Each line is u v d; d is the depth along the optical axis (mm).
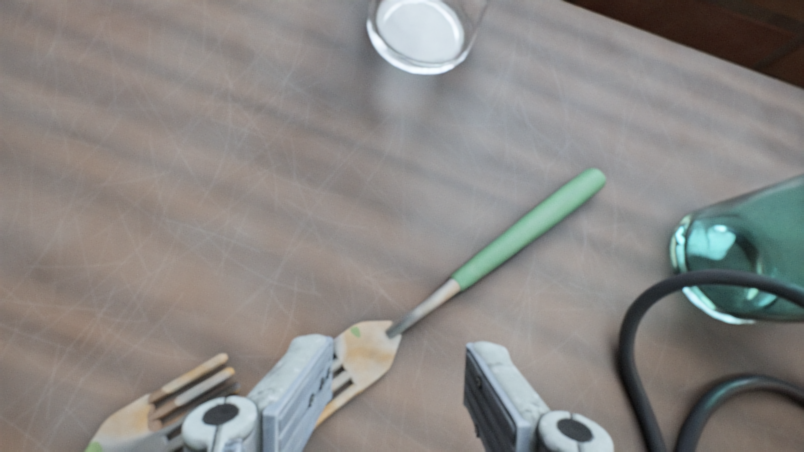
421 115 201
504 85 214
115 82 185
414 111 201
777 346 187
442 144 197
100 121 179
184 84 189
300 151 186
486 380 104
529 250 186
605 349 176
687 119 222
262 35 204
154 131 180
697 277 150
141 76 188
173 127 182
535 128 207
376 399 158
